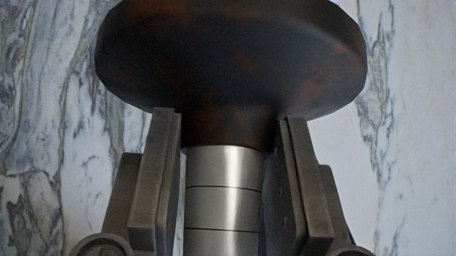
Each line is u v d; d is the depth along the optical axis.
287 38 0.082
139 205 0.075
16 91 0.421
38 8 0.424
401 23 0.444
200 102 0.099
